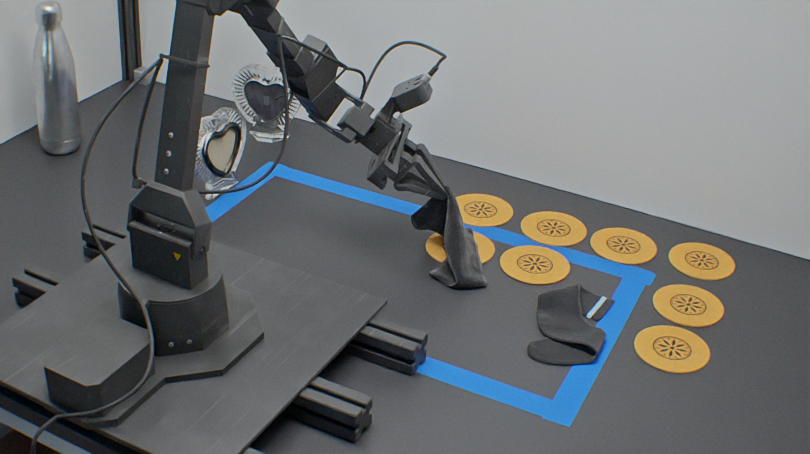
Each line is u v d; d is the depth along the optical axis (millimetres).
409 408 1234
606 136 1638
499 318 1400
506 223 1616
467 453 1171
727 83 1507
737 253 1571
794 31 1426
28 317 1267
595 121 1636
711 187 1591
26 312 1276
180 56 1134
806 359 1344
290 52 1287
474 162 1773
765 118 1502
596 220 1637
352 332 1279
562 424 1220
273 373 1204
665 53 1533
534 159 1717
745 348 1362
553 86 1643
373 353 1298
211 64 1944
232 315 1281
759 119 1508
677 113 1565
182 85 1140
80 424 1104
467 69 1701
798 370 1323
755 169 1544
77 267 1453
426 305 1418
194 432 1109
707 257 1552
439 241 1556
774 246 1583
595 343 1332
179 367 1189
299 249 1524
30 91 1803
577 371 1307
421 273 1485
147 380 1165
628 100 1594
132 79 2013
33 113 1826
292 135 1844
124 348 1140
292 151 1791
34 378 1168
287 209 1621
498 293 1451
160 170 1176
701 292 1469
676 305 1439
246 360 1221
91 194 1633
